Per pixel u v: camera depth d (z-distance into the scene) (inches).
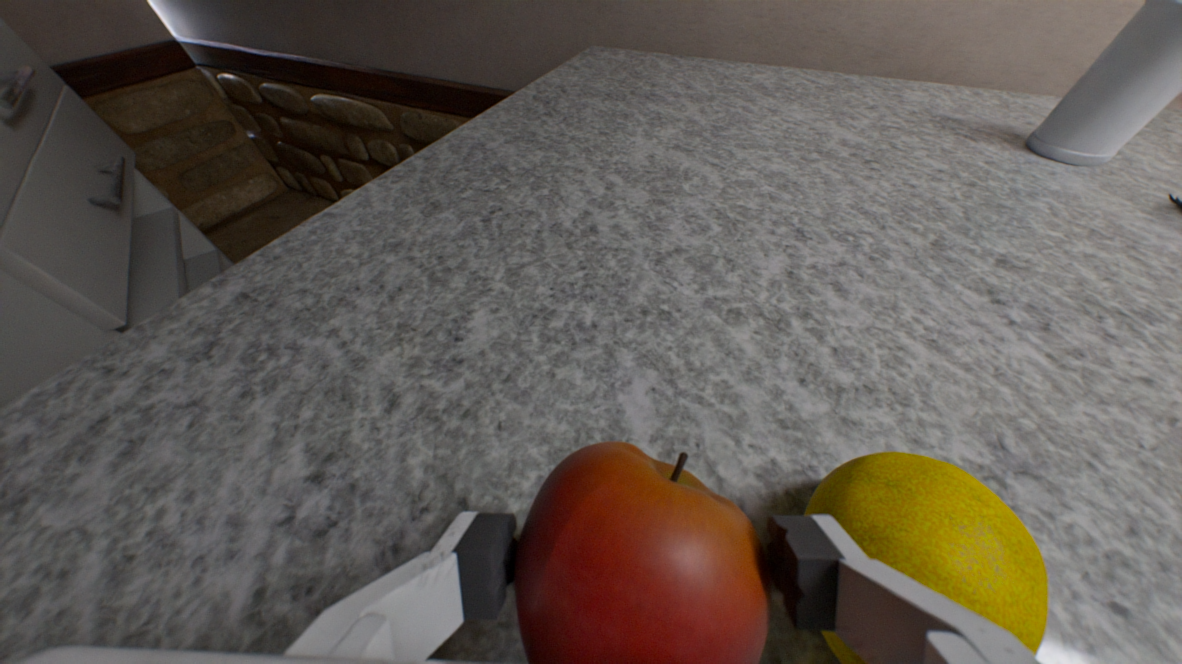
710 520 3.24
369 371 9.85
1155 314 10.99
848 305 11.30
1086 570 6.89
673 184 16.00
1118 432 8.62
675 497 3.33
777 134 19.19
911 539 4.88
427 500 7.75
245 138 67.37
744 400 9.22
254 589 6.78
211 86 61.36
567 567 3.03
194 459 8.34
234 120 65.25
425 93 45.30
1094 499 7.68
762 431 8.69
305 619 6.49
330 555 7.12
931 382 9.52
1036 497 7.72
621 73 25.73
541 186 15.96
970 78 25.79
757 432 8.68
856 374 9.69
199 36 55.91
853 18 26.08
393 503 7.72
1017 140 18.57
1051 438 8.54
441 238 13.61
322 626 2.53
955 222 14.06
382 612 2.74
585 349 10.28
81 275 21.33
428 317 11.09
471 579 3.30
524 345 10.38
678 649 2.71
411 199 15.35
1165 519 7.43
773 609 6.54
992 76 25.29
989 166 16.86
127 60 52.91
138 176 37.74
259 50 52.40
